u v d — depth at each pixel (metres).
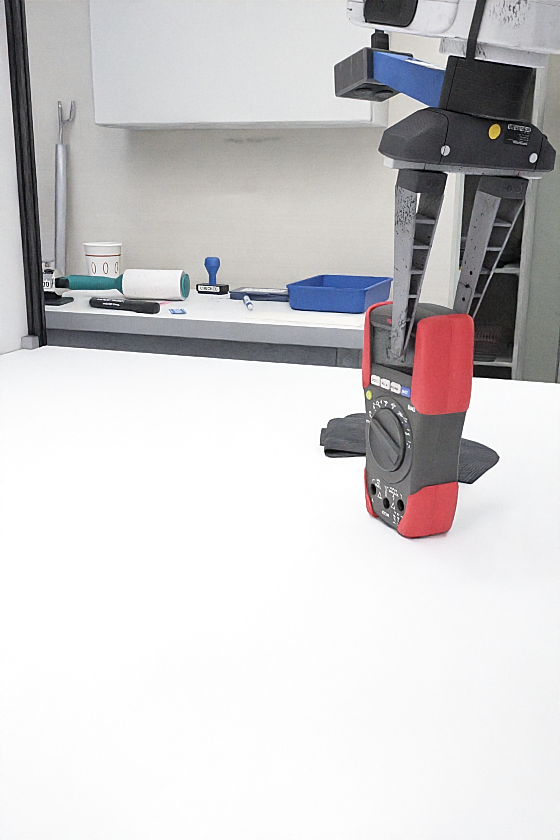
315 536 0.627
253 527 0.643
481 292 0.595
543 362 3.536
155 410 0.967
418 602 0.530
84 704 0.425
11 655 0.469
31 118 1.250
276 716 0.417
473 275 0.588
